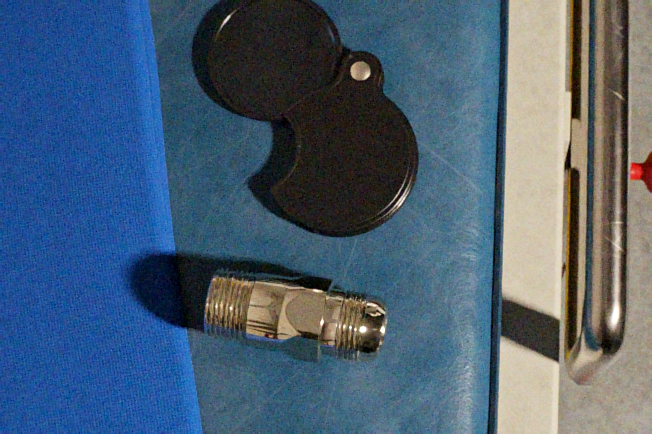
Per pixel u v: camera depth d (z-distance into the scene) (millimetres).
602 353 675
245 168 689
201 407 671
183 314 678
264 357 672
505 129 700
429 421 662
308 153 678
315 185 675
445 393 665
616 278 667
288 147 689
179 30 705
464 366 667
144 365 673
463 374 666
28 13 711
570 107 824
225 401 671
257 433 666
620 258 670
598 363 686
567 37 1491
